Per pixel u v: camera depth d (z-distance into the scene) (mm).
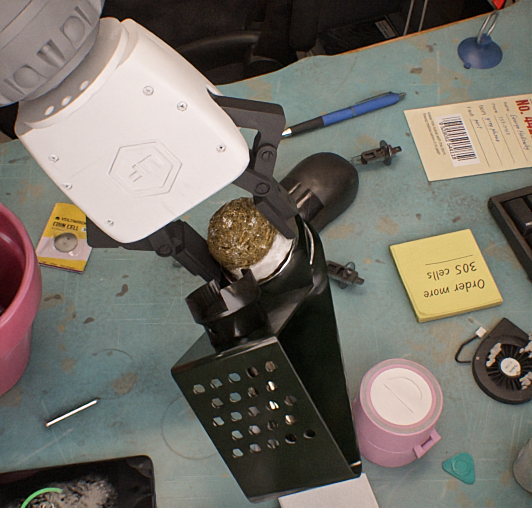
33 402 694
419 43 917
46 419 687
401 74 892
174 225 574
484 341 724
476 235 790
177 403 697
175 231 570
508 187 820
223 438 527
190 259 568
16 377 692
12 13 410
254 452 527
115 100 471
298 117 858
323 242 782
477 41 882
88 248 769
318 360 573
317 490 650
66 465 658
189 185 513
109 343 723
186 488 661
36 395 697
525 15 938
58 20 425
